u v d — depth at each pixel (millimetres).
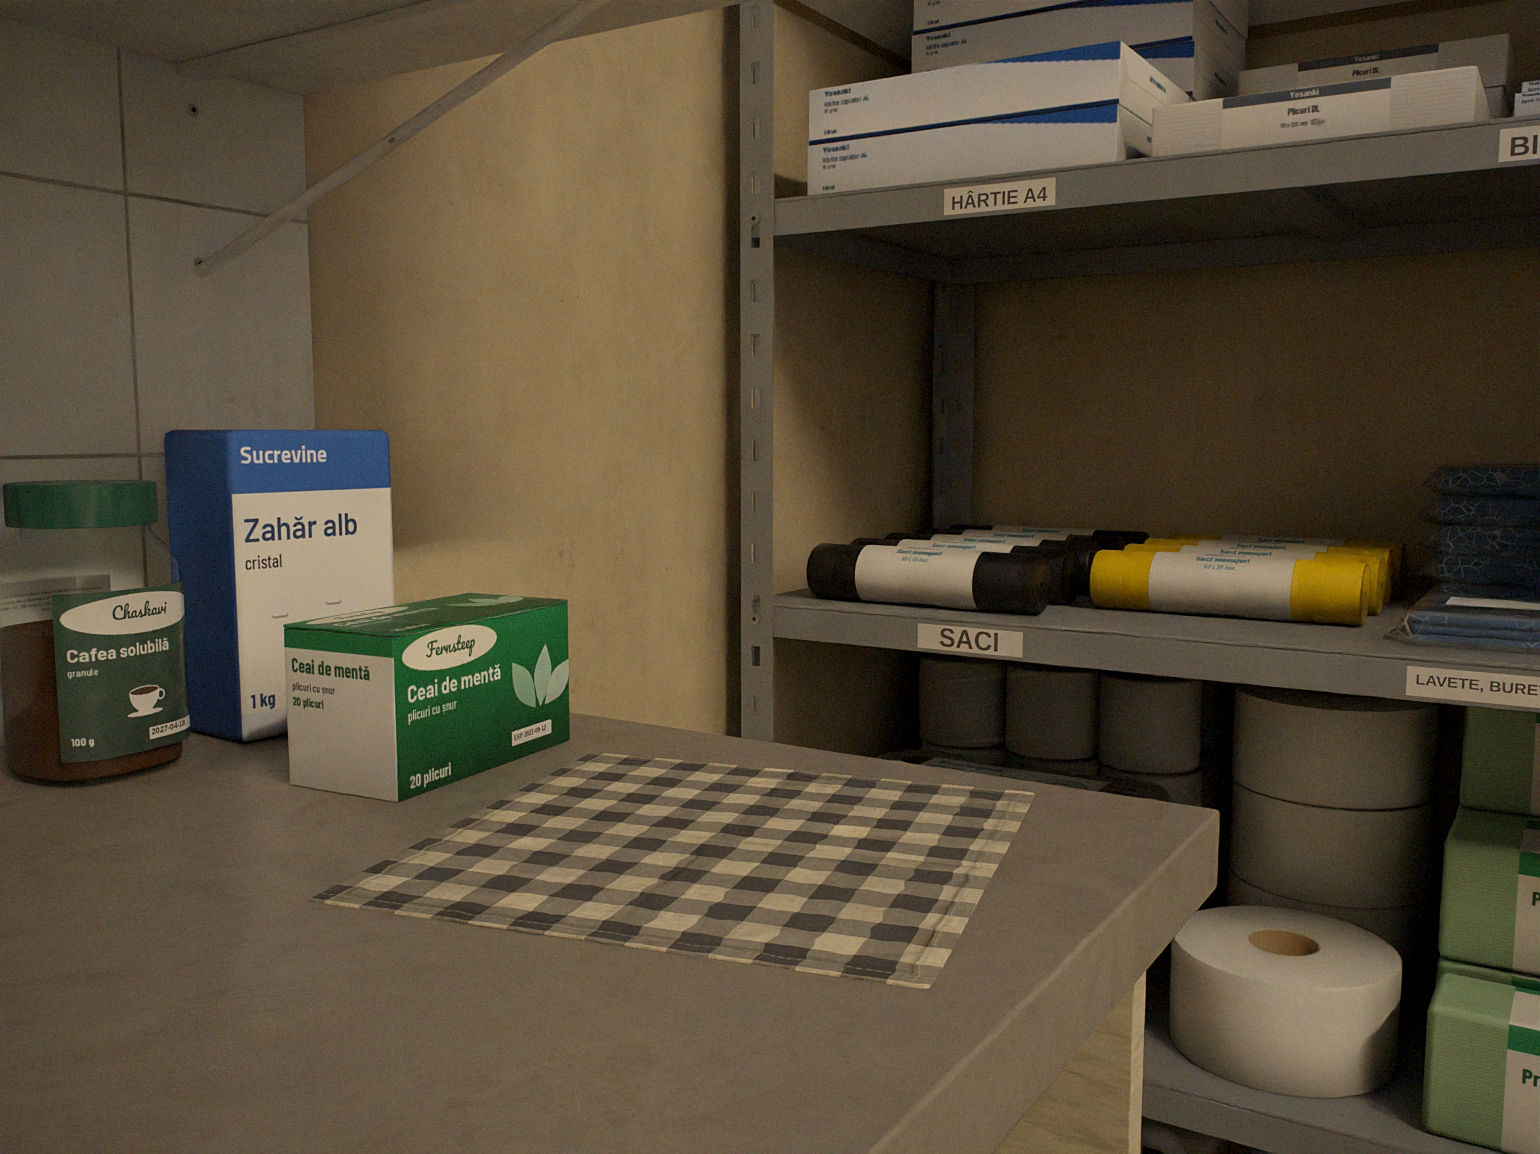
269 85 819
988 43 1346
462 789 601
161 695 624
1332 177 962
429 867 491
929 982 389
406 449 946
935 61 1379
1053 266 1553
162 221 768
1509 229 1301
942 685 1442
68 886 473
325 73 792
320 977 394
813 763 649
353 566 731
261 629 688
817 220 1196
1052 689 1376
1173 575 1159
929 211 1136
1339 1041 1064
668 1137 305
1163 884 498
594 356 1116
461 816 559
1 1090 327
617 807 569
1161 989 1279
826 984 390
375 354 917
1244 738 1301
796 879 478
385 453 744
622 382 1149
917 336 1635
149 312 765
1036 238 1441
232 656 681
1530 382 1327
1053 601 1233
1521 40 1304
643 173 1157
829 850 510
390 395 930
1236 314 1473
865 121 1193
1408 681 965
